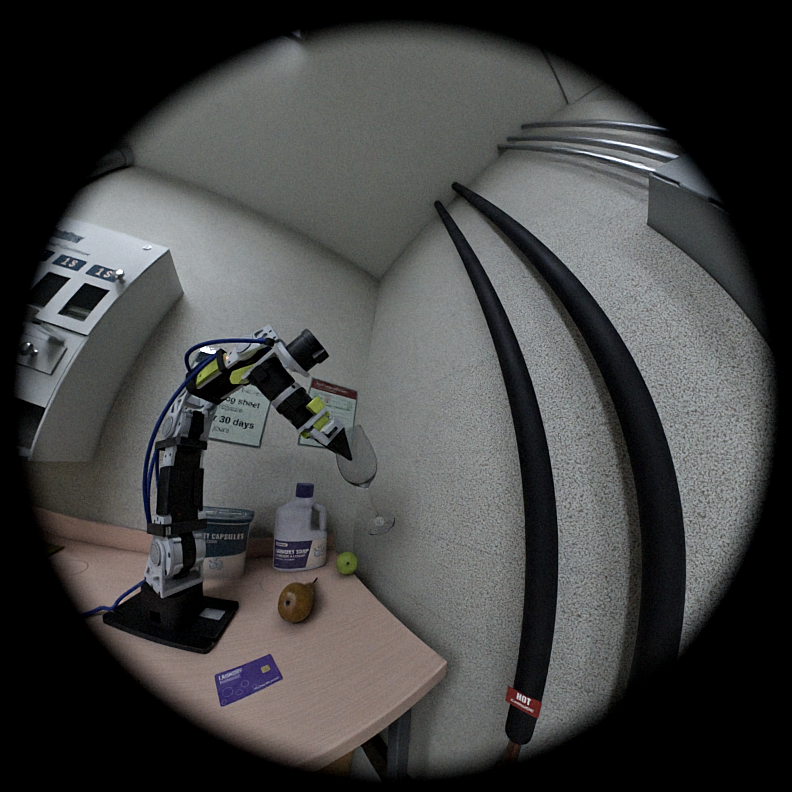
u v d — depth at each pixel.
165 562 0.117
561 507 0.185
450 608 0.243
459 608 0.231
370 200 0.702
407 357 0.618
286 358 0.232
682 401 0.092
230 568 0.254
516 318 0.318
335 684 0.095
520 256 0.328
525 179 0.324
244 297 0.563
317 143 0.410
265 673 0.085
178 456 0.198
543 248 0.226
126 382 0.252
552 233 0.261
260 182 0.514
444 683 0.160
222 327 0.490
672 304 0.100
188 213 0.393
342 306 0.908
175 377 0.362
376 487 0.563
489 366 0.352
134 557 0.147
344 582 0.342
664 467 0.079
